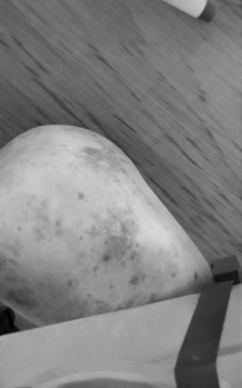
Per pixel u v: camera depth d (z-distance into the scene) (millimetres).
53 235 246
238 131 313
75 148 260
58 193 248
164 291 260
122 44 295
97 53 295
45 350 215
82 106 303
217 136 313
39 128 274
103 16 290
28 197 248
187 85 303
